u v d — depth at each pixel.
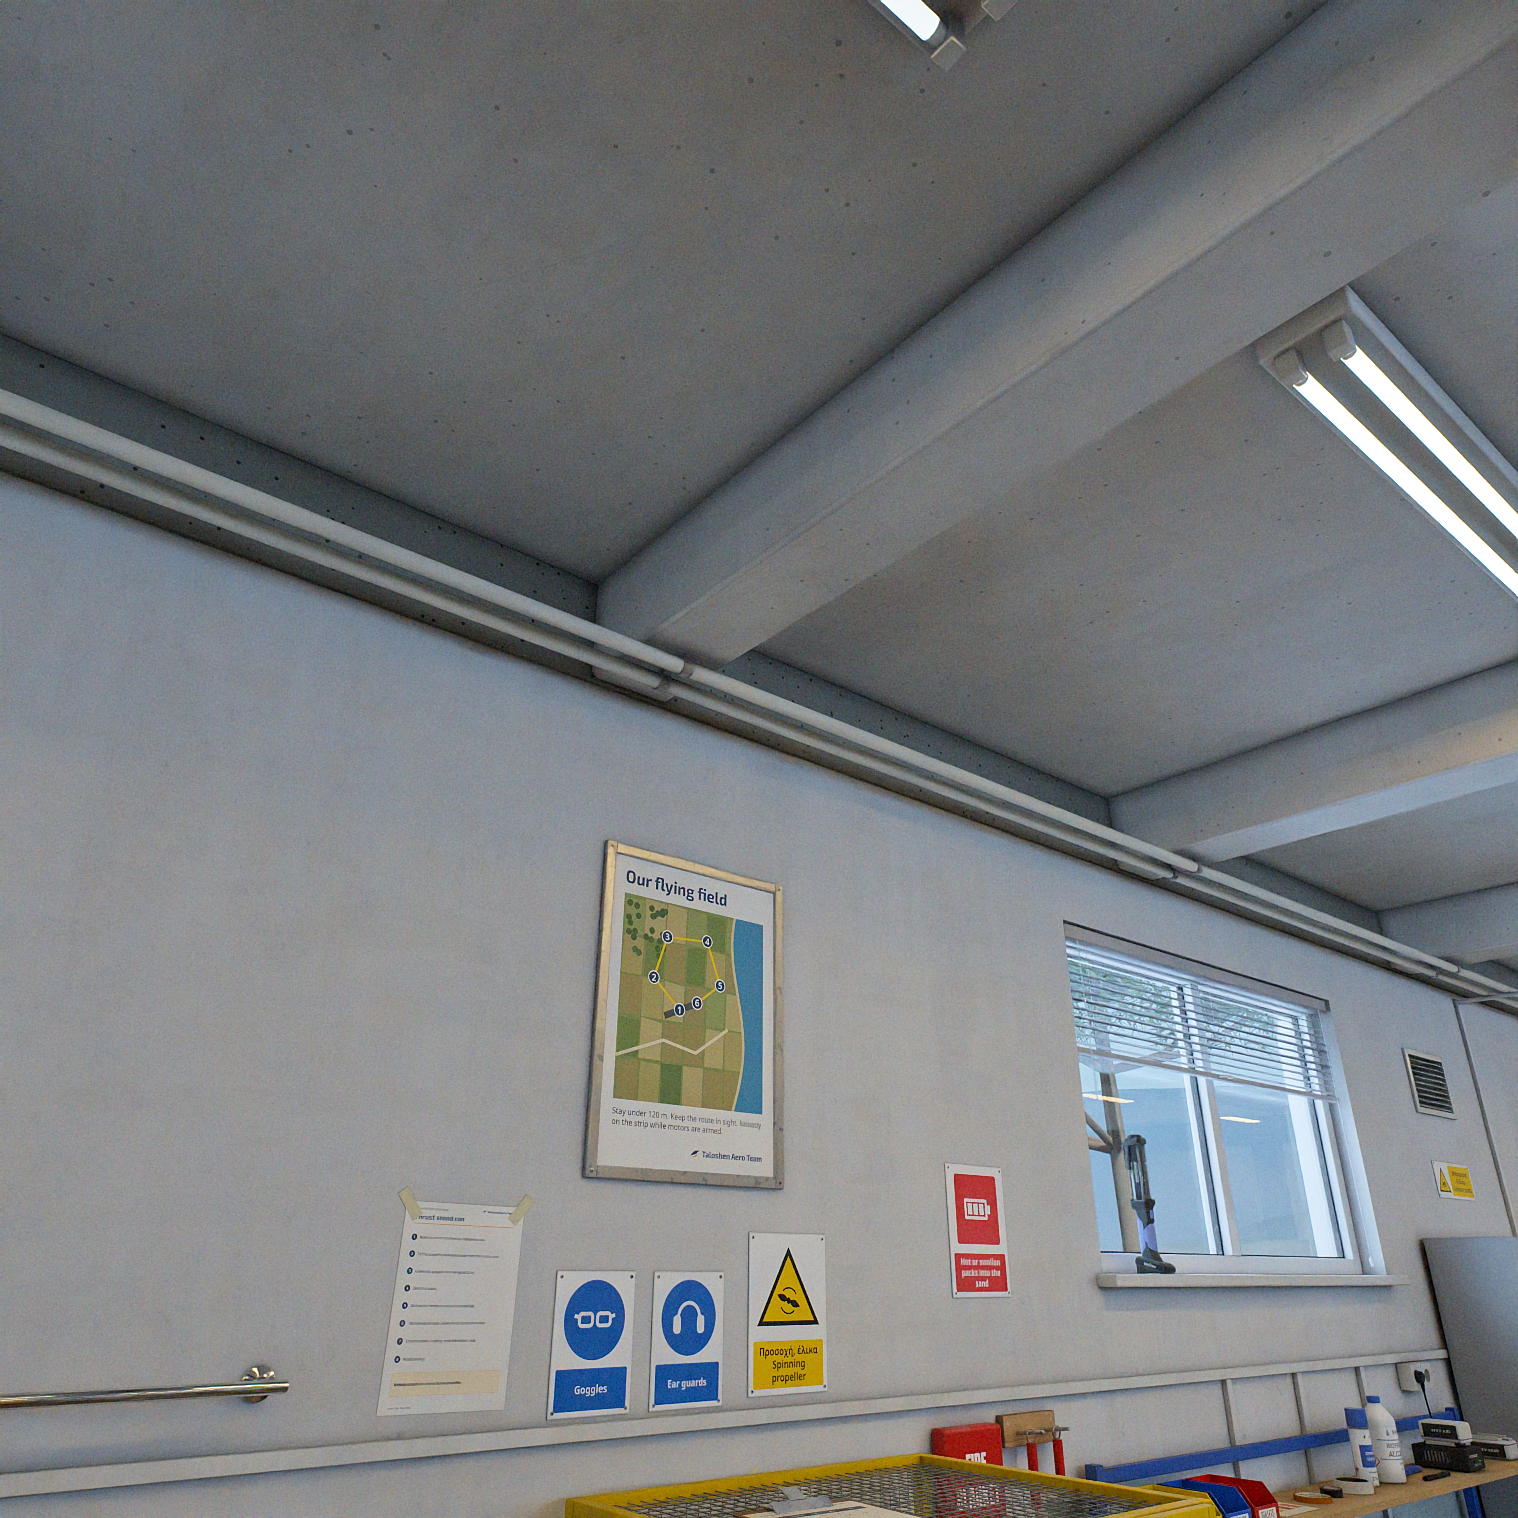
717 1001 2.294
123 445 1.646
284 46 1.372
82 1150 1.522
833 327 1.776
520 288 1.709
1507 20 1.129
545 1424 1.800
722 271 1.678
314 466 2.085
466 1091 1.895
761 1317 2.119
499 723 2.178
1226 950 3.734
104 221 1.604
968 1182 2.592
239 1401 1.544
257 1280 1.606
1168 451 2.039
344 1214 1.709
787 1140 2.299
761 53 1.377
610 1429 1.850
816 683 2.808
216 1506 1.490
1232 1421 2.915
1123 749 3.203
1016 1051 2.862
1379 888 4.344
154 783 1.735
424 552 2.181
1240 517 2.216
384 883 1.922
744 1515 1.651
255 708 1.876
